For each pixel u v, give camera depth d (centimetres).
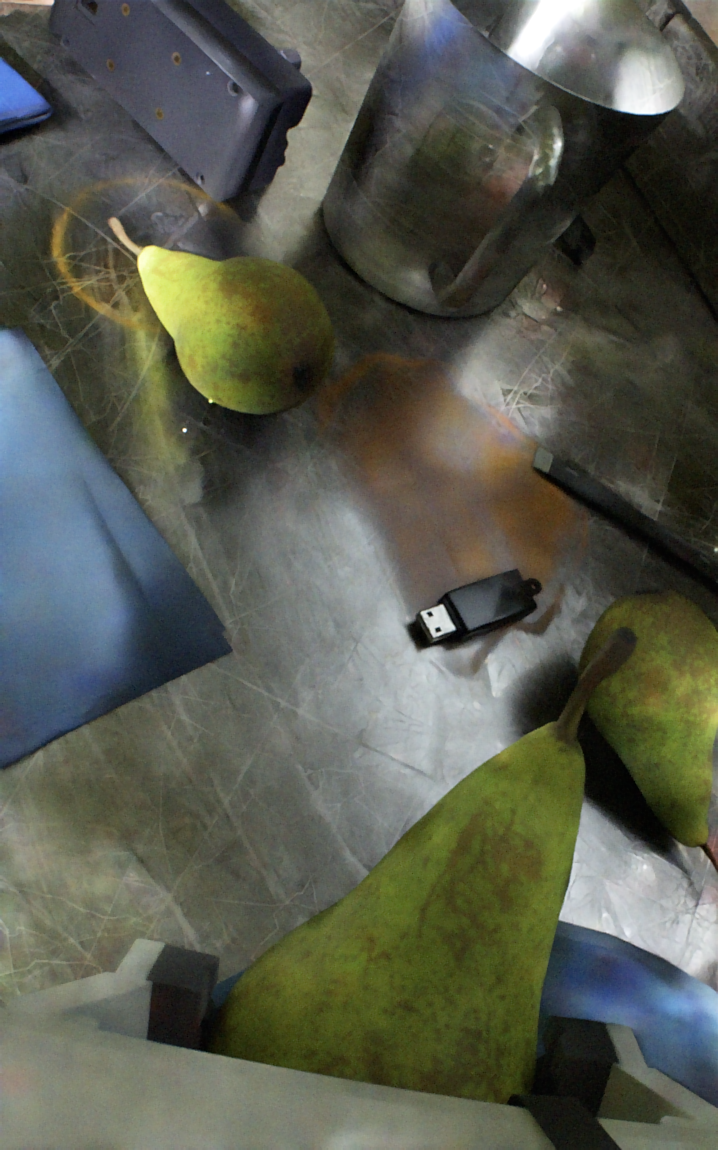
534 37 39.6
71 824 29.0
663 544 44.6
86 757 29.9
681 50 48.9
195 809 31.1
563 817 16.1
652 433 47.6
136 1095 10.5
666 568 44.9
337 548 36.7
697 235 52.8
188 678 32.3
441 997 15.2
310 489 37.0
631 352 49.0
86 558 31.1
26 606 29.5
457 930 15.5
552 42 39.5
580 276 49.2
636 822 39.4
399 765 35.2
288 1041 14.9
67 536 31.0
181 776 31.2
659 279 52.5
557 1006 27.5
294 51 36.5
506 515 41.2
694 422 49.5
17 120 33.0
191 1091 10.9
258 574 34.8
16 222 34.2
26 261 34.0
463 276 35.3
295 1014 15.1
